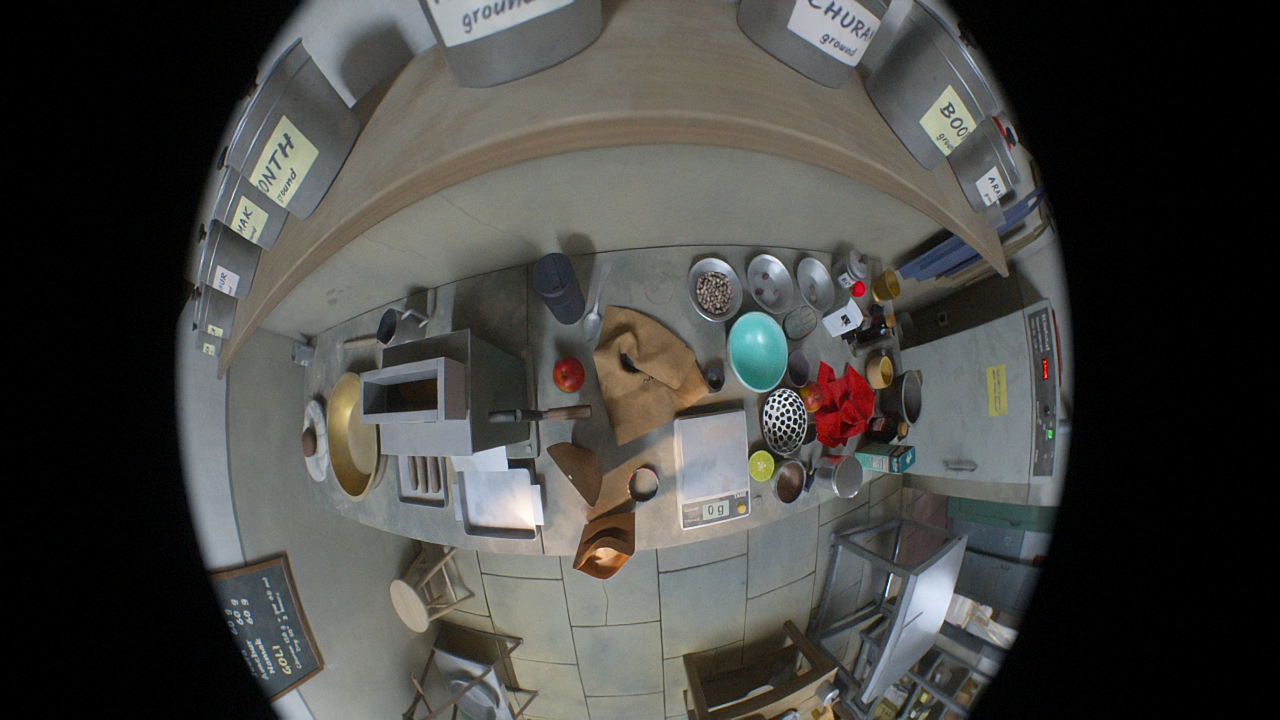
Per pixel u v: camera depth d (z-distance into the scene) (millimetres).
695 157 381
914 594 542
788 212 504
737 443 542
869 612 1143
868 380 580
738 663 1239
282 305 364
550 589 1325
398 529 556
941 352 749
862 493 1361
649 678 1240
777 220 537
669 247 640
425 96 115
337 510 552
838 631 1130
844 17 53
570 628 1296
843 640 1206
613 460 584
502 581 1325
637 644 1278
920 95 62
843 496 463
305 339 619
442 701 905
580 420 594
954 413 656
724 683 1030
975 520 801
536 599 1315
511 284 632
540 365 608
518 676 1231
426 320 590
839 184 385
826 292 611
